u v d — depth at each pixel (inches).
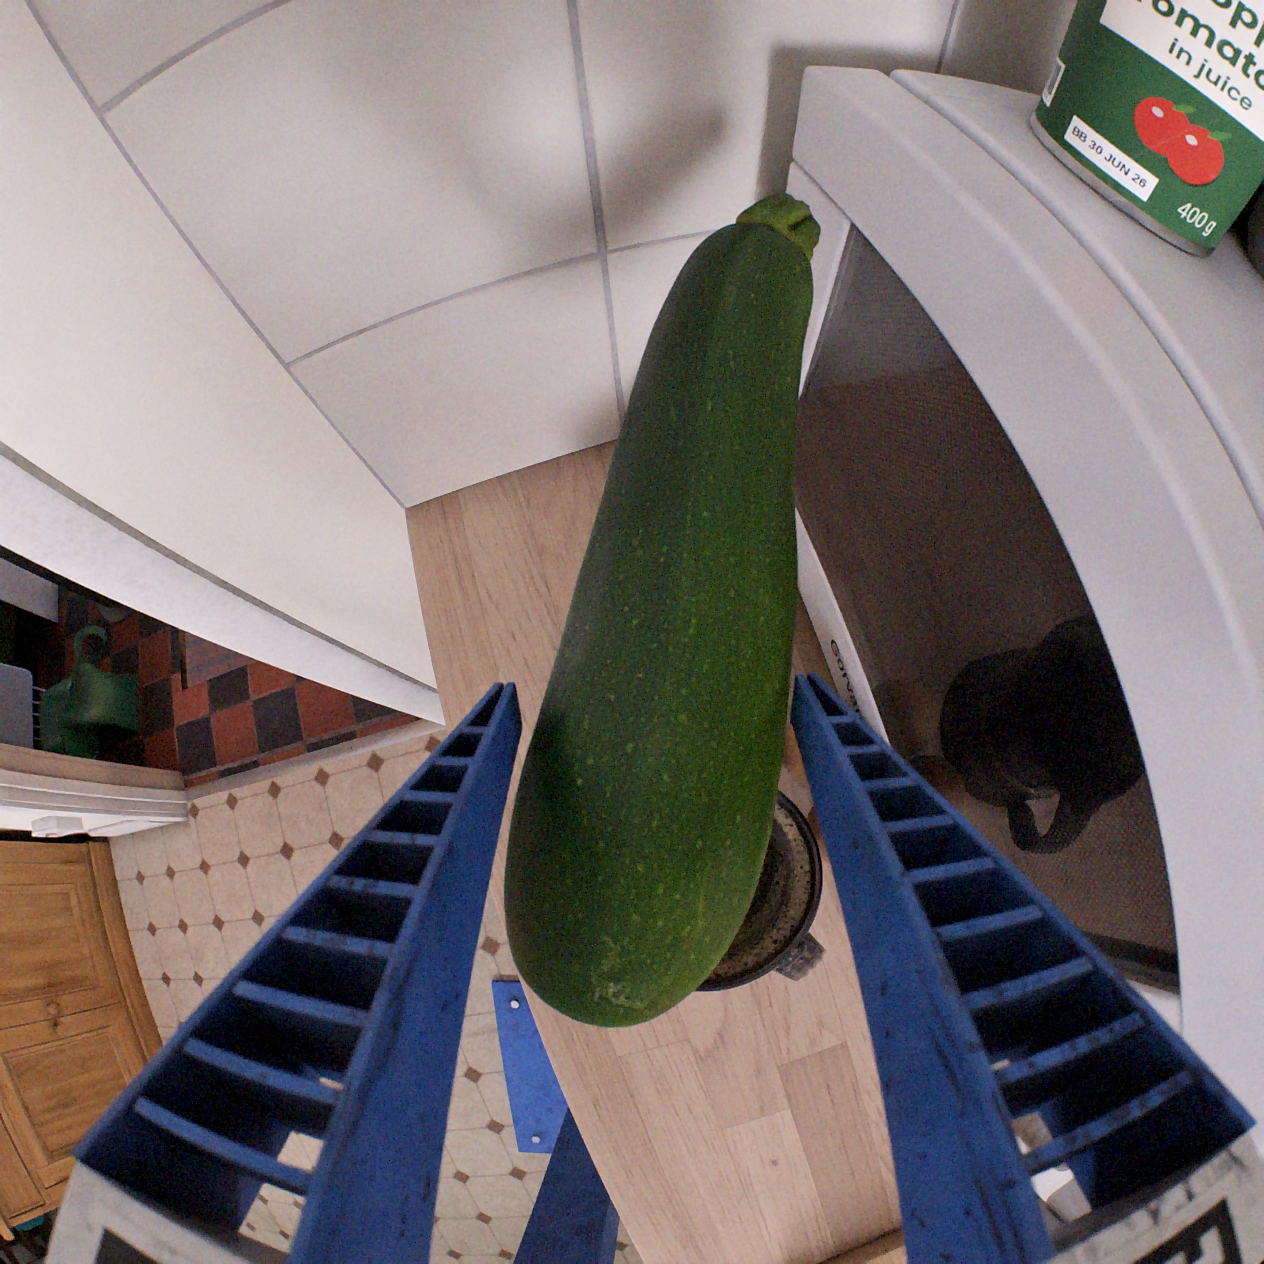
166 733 49.88
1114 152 3.18
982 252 3.89
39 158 2.79
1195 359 3.09
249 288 6.74
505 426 12.61
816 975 10.91
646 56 5.27
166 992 41.78
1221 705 2.79
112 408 7.45
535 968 3.64
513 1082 39.51
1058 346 3.55
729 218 8.58
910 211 4.51
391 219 6.77
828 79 4.44
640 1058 10.58
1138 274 3.38
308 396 9.58
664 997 3.60
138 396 7.60
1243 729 2.57
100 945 38.64
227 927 44.14
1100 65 2.49
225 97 3.76
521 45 4.73
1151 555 3.30
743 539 4.04
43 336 5.24
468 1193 36.07
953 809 2.66
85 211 4.03
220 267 6.12
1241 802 2.59
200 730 49.80
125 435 8.18
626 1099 10.29
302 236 6.37
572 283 9.24
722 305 4.36
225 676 51.24
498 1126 38.54
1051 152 3.98
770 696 4.02
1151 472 3.07
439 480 13.69
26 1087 18.93
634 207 7.95
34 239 3.77
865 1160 9.31
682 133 6.69
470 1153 37.59
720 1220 9.05
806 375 8.70
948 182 3.81
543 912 3.62
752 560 4.03
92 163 3.48
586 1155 24.99
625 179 7.36
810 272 4.68
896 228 4.87
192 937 43.74
